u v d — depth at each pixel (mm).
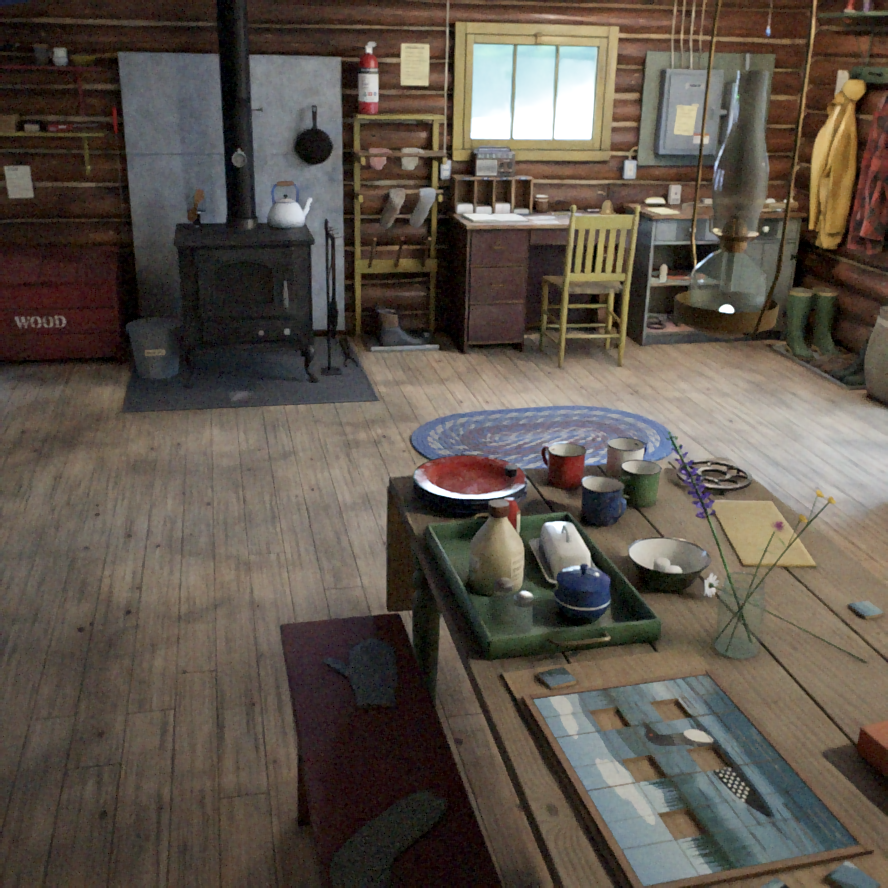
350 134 6157
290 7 5849
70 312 5728
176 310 6246
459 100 6190
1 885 2263
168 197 6015
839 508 4246
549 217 6247
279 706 2893
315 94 5991
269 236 5416
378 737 2039
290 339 5518
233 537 3867
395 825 1798
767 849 1336
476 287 6090
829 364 6050
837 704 1657
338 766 1955
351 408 5262
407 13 5993
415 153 5991
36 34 5633
